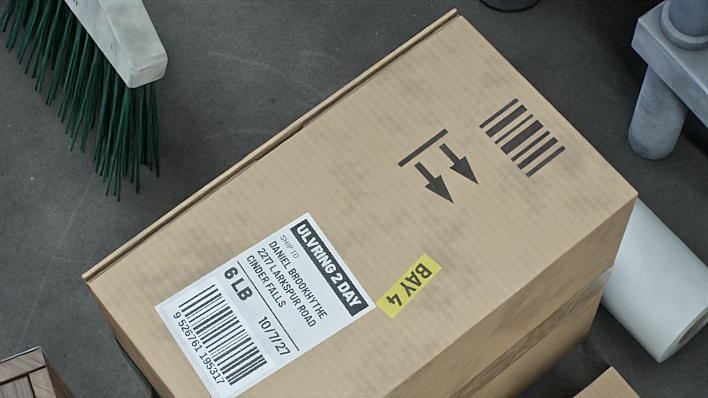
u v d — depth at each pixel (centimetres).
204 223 94.7
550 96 132.4
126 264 93.6
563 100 132.1
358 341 90.7
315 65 134.8
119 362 122.3
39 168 131.0
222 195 95.6
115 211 128.8
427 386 94.8
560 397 119.5
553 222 93.9
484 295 91.8
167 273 93.2
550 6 136.8
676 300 113.7
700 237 125.5
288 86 133.9
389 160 96.3
